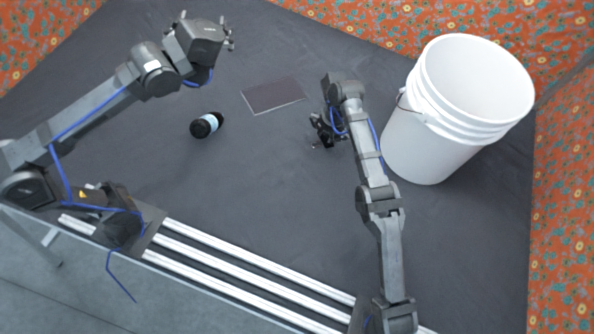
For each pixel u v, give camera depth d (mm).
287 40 1490
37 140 615
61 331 1666
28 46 1186
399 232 840
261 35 1480
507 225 1242
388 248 837
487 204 1269
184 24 624
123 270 1825
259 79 1370
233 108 1289
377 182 871
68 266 1795
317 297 1030
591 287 930
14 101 1167
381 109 1396
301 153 1246
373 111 1385
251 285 1017
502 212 1263
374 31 1519
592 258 962
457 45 1113
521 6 1262
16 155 612
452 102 1277
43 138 607
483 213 1249
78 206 778
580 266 988
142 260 1003
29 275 1751
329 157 1256
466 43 1107
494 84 1143
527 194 1316
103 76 1265
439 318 1057
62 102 1192
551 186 1235
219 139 1221
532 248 1201
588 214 1034
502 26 1332
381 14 1452
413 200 1229
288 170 1207
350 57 1502
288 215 1132
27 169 622
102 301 1747
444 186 1276
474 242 1191
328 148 1273
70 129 603
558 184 1205
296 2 1540
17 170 610
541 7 1244
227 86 1330
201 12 1486
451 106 944
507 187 1317
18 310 1678
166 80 632
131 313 1742
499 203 1279
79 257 1822
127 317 1732
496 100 1148
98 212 837
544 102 1484
